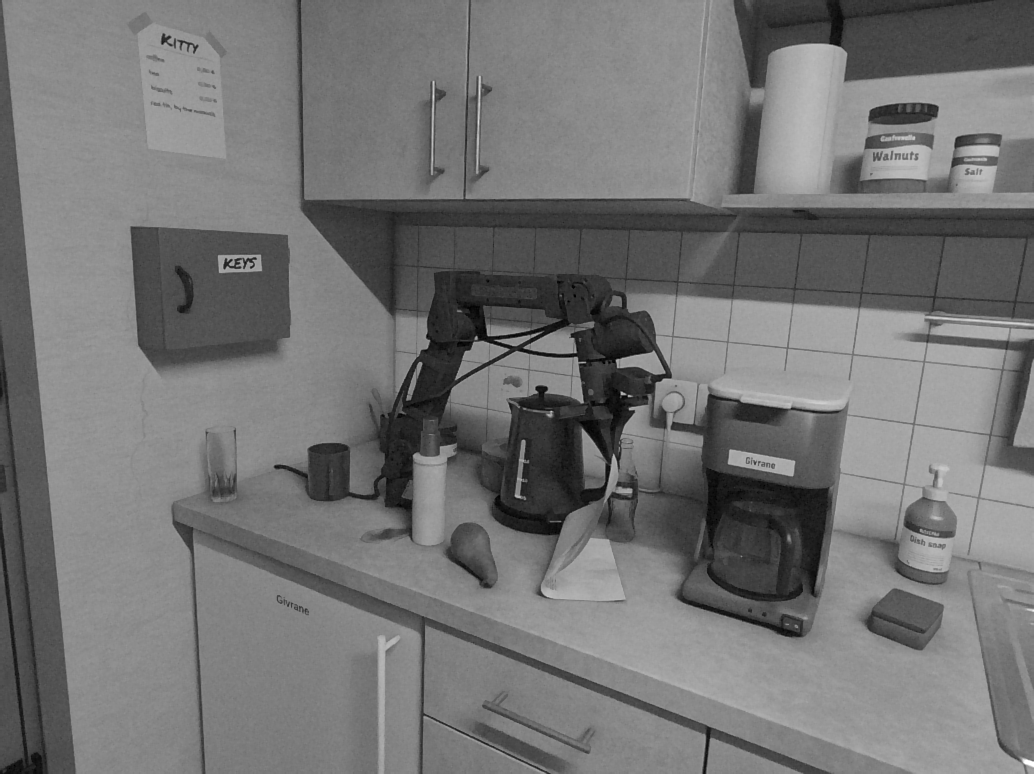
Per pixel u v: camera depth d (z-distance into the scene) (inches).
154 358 46.17
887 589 39.55
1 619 40.27
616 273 53.94
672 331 52.28
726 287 49.71
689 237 50.56
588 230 54.63
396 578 38.26
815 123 39.80
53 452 41.38
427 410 45.89
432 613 36.67
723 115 41.93
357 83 49.16
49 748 43.13
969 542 44.13
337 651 42.57
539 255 57.25
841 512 47.89
